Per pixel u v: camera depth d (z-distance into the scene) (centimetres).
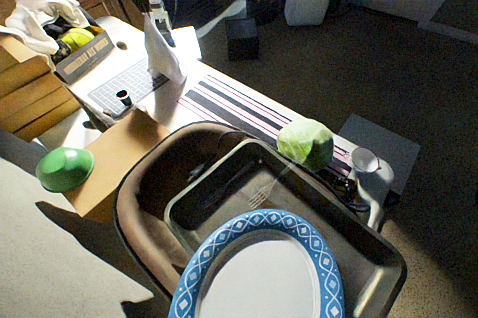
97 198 55.1
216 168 45.8
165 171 53.4
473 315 107.2
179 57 104.6
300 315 31.9
